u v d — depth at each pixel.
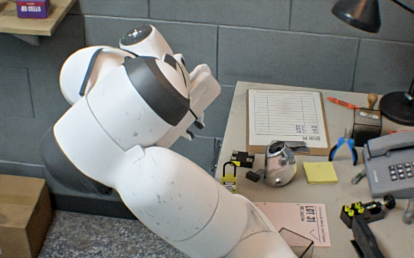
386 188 1.704
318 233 1.613
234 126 1.962
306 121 1.979
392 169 1.749
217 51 2.241
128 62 0.922
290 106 2.041
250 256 1.034
